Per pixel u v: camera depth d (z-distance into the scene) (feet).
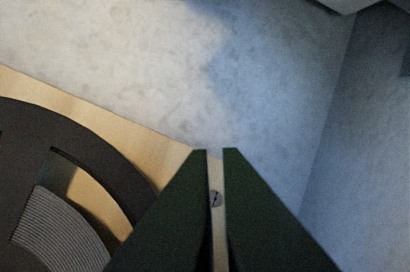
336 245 1.059
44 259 0.833
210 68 1.150
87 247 0.858
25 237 0.826
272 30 1.212
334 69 1.262
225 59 1.164
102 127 1.010
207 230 0.201
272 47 1.208
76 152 0.860
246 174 0.215
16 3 1.020
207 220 0.206
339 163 1.144
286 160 1.196
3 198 0.815
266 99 1.191
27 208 0.831
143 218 0.194
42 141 0.843
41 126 0.844
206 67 1.147
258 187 0.207
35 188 0.838
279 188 1.184
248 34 1.190
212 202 1.068
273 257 0.172
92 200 0.991
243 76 1.176
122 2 1.094
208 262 0.198
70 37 1.050
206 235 0.191
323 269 0.166
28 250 0.826
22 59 1.015
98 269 0.861
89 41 1.063
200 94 1.137
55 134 0.851
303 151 1.213
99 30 1.072
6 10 1.012
